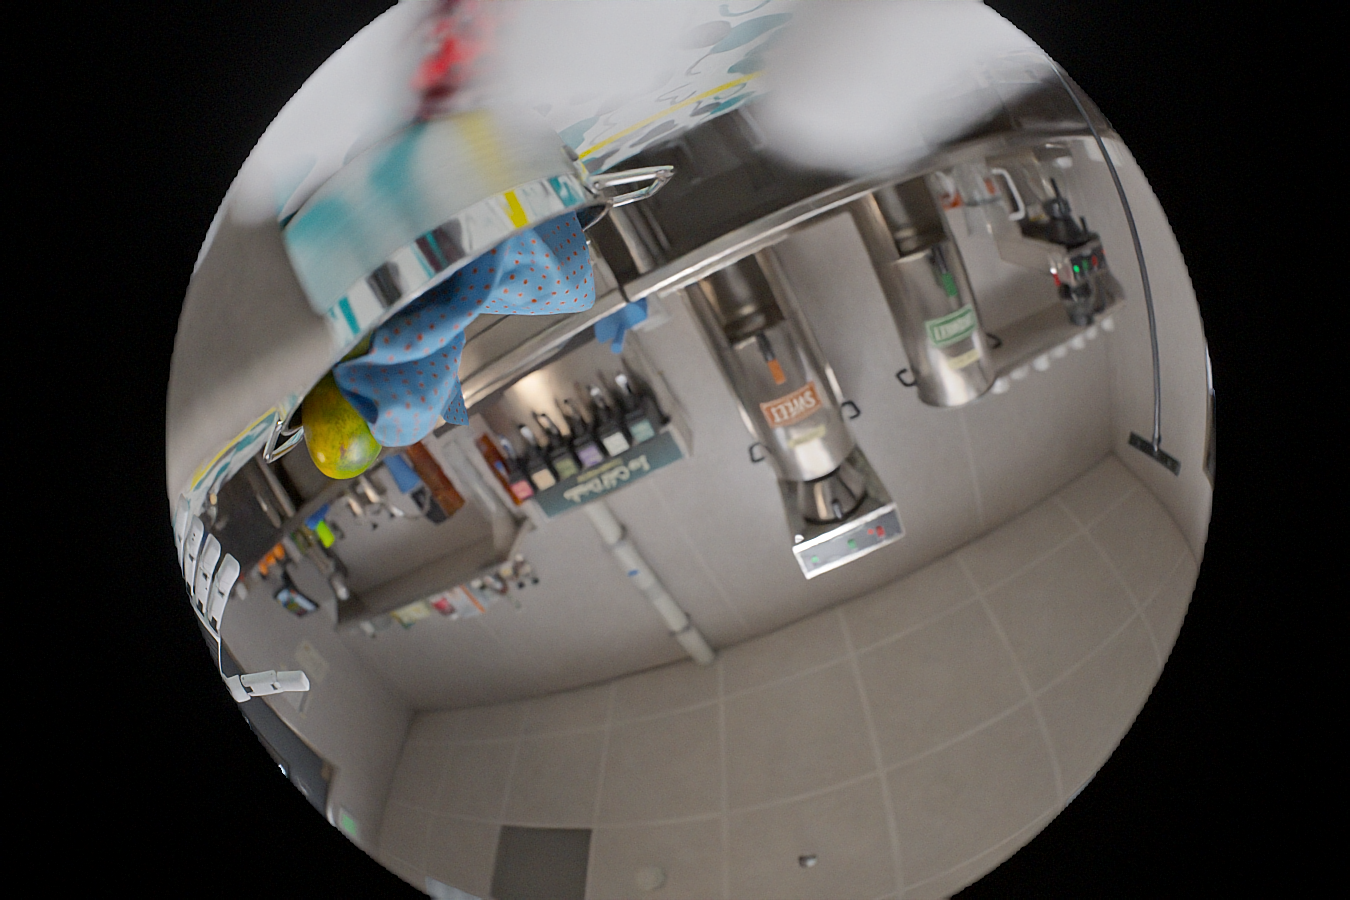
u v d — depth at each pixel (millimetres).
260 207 69
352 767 1933
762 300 1266
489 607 2263
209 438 52
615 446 1484
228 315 59
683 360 1728
